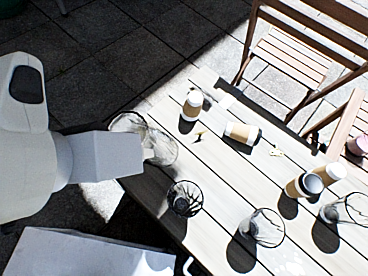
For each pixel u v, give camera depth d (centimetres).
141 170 23.6
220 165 65.6
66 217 102.9
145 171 62.2
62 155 18.2
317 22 63.1
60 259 61.8
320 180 55.5
